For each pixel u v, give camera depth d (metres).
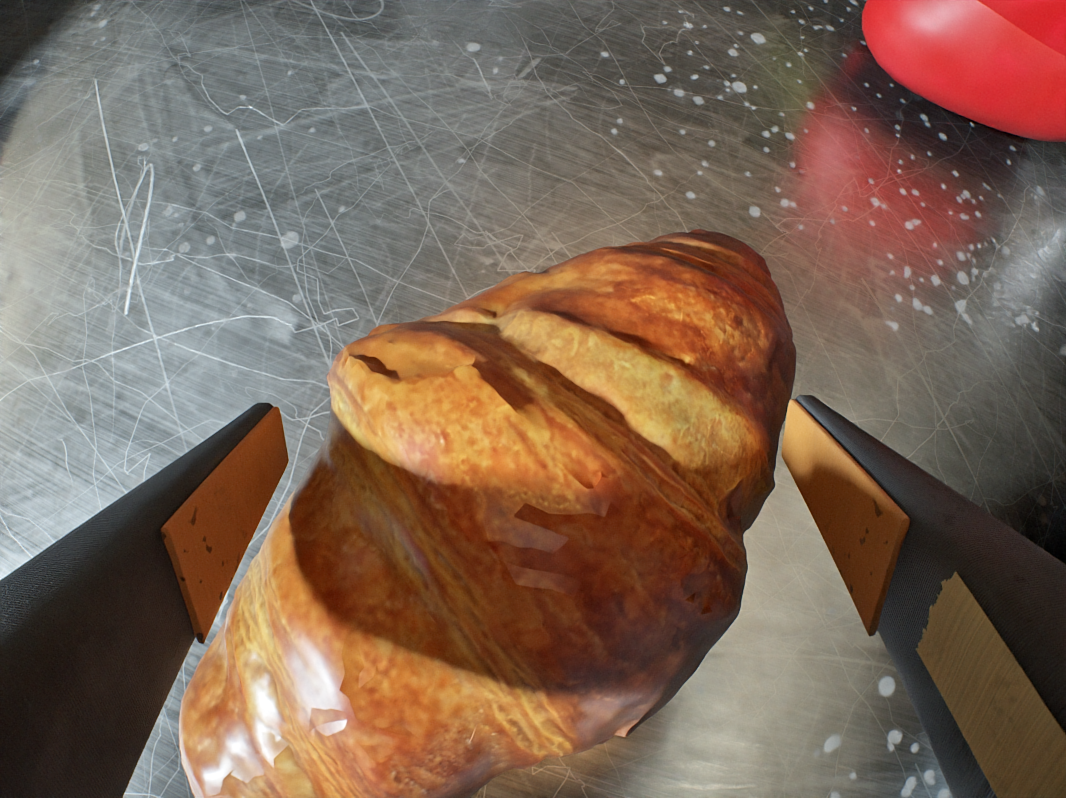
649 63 0.184
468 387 0.096
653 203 0.167
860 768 0.125
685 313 0.113
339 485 0.106
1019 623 0.052
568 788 0.124
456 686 0.096
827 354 0.156
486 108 0.175
